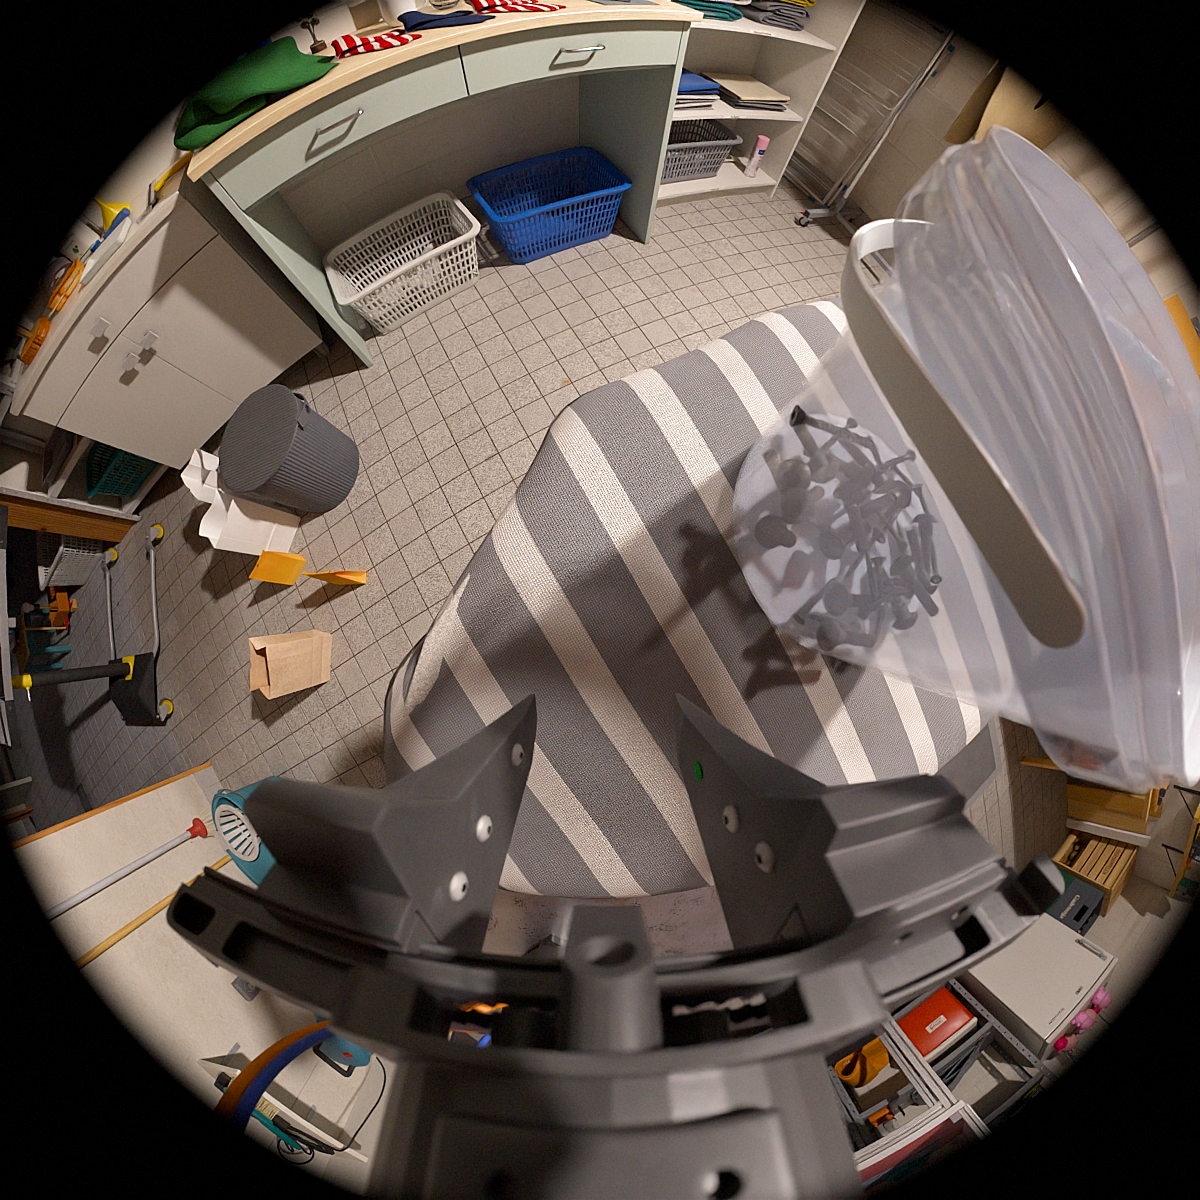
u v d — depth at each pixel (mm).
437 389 1105
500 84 399
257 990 561
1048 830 1260
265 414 735
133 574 979
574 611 220
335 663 1059
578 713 218
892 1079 850
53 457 488
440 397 1105
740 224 1206
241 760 1011
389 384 1094
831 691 229
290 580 1029
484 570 215
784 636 228
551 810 215
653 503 223
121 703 830
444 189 866
